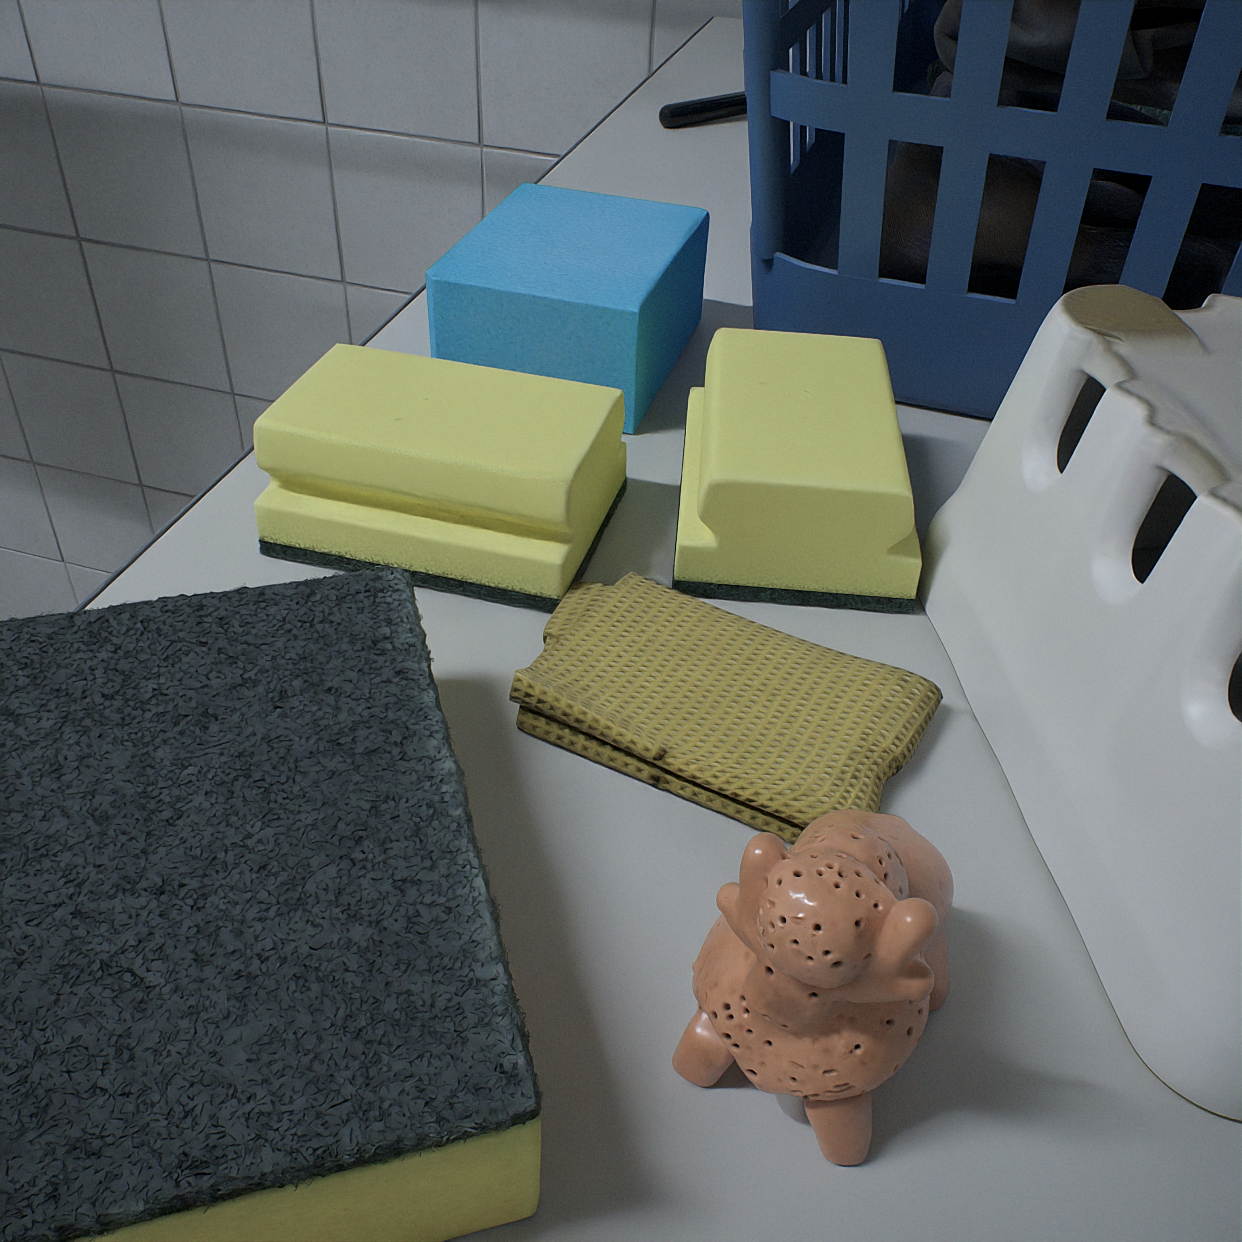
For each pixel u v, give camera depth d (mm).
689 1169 221
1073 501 283
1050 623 287
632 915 264
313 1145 182
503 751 302
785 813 276
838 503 329
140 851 225
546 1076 234
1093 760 265
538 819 285
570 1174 219
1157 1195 220
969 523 331
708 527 338
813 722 297
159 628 275
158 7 1084
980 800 295
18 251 1296
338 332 1238
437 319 419
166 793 236
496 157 1076
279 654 269
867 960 196
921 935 191
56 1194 176
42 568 1603
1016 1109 232
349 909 217
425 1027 199
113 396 1381
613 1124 227
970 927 265
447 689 319
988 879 276
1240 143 350
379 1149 183
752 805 284
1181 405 264
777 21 381
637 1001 248
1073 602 277
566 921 262
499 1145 192
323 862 224
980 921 267
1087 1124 230
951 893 231
